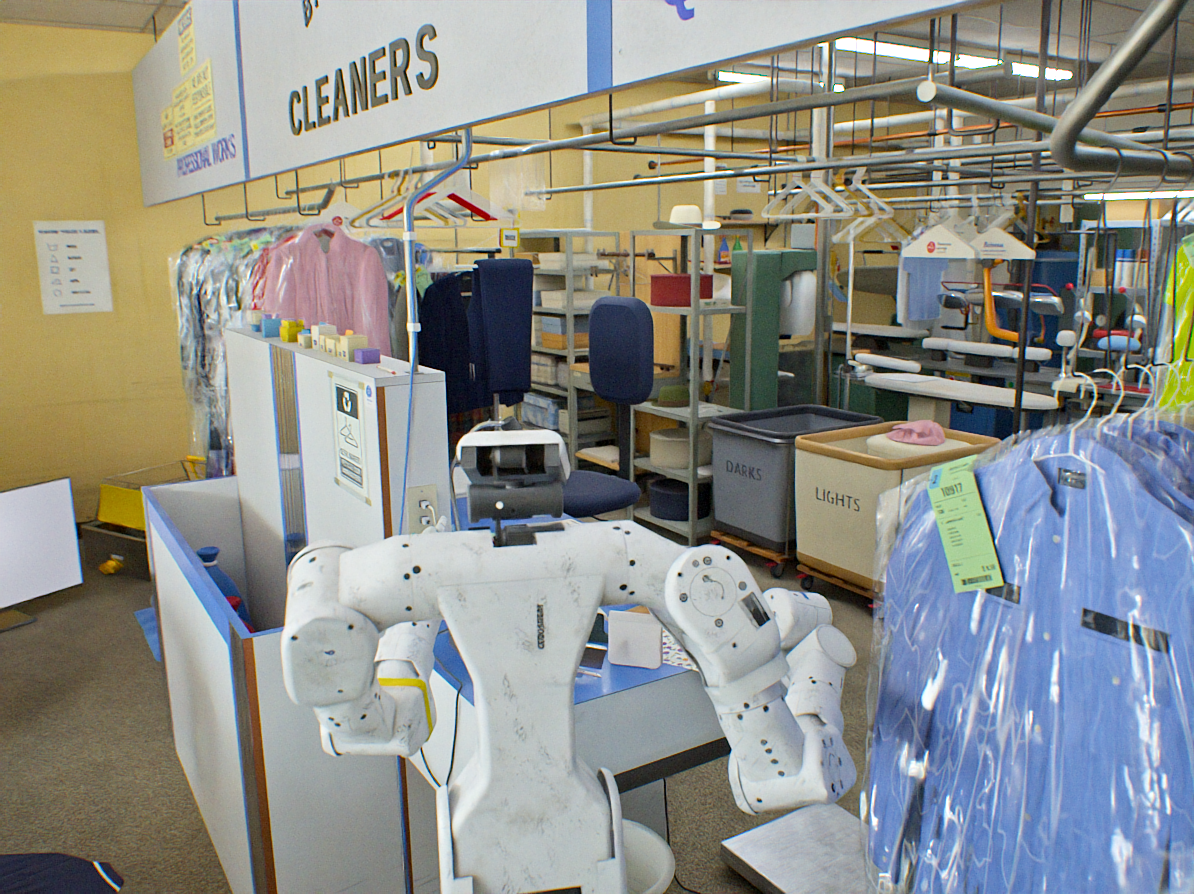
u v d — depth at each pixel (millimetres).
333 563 1143
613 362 3849
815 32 1086
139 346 5705
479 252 4179
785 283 5766
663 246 5958
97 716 3543
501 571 1118
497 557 1122
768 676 1160
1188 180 1183
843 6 1047
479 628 1116
